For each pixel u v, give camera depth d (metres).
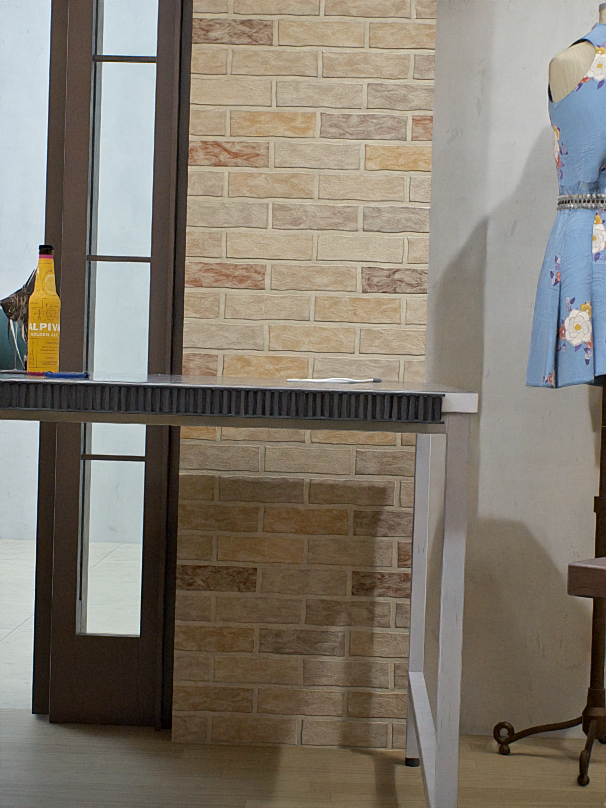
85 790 3.397
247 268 3.818
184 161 3.953
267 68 3.807
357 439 3.819
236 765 3.647
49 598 4.049
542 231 3.995
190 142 3.816
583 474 4.005
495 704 4.024
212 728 3.845
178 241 3.958
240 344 3.823
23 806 3.261
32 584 6.420
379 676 3.830
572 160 3.647
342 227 3.810
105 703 3.999
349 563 3.826
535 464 4.008
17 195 7.943
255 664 3.838
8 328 2.914
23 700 4.262
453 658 2.427
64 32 4.017
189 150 3.816
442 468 4.015
